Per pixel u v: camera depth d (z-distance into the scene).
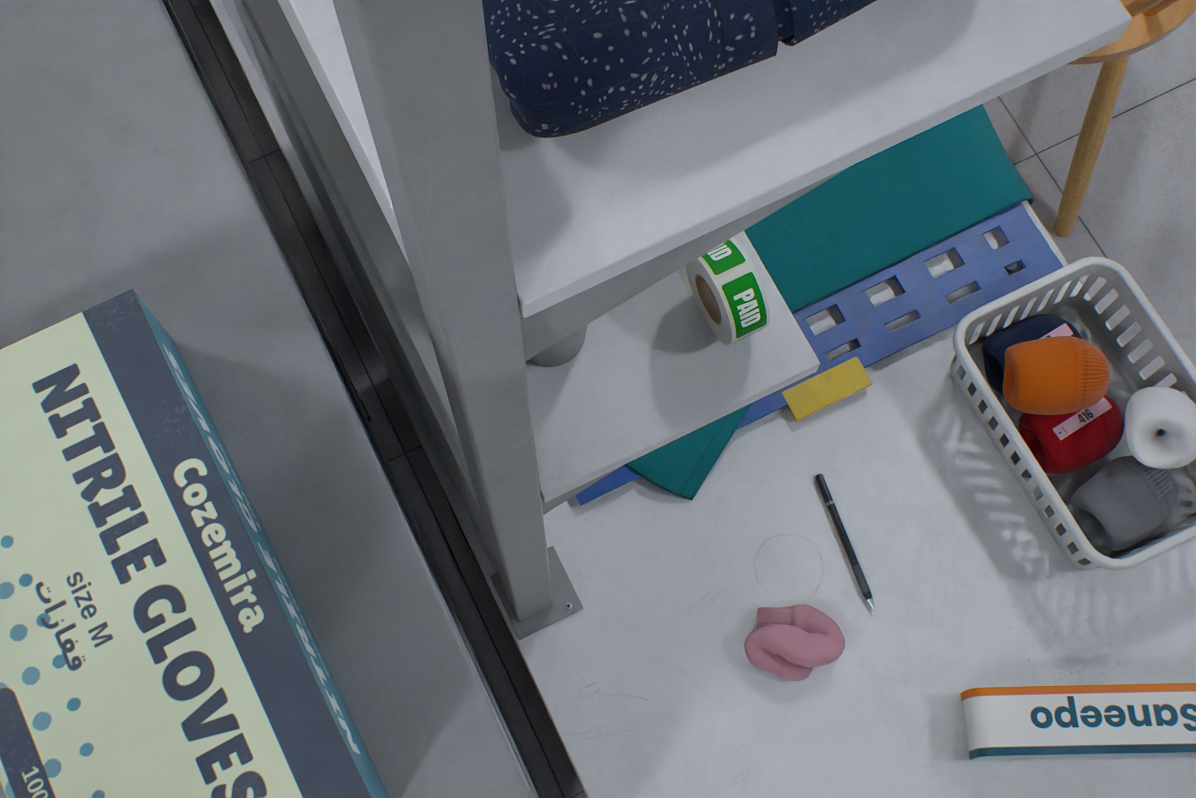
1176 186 2.532
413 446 2.395
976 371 1.401
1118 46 2.066
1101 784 1.366
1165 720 1.333
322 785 0.551
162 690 0.563
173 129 0.714
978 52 0.723
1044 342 1.383
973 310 1.424
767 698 1.392
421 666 0.629
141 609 0.573
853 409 1.484
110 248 0.694
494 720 0.622
